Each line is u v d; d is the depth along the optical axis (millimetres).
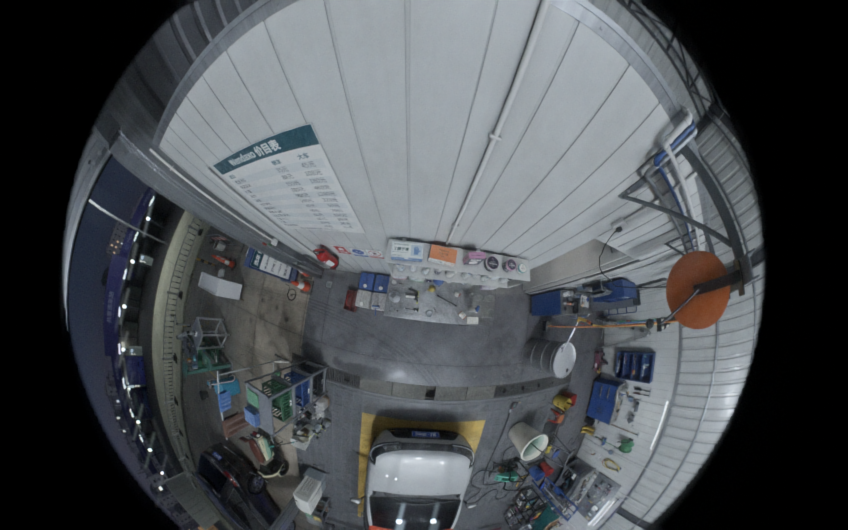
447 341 2530
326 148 480
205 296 2510
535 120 269
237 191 661
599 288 1271
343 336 2517
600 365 2048
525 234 884
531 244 982
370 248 1542
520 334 2537
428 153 500
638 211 301
